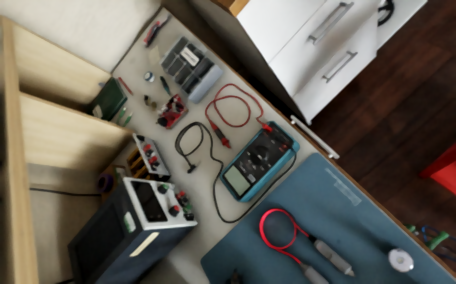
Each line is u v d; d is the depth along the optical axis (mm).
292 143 479
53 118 614
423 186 958
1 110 456
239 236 520
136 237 447
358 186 433
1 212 333
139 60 915
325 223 442
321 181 465
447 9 1081
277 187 506
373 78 1162
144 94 840
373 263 391
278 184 509
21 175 363
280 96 1195
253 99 600
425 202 941
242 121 599
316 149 490
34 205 617
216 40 1206
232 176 529
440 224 903
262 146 507
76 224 662
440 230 899
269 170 486
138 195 494
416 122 1027
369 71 1180
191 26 1079
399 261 337
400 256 338
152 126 771
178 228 530
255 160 504
